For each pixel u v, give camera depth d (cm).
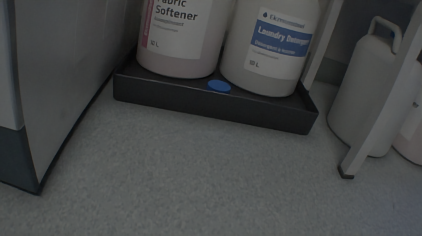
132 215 39.5
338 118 70.6
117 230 36.6
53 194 38.0
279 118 65.4
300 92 78.4
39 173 35.7
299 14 60.1
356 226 45.6
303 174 55.9
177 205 43.2
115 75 59.5
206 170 51.3
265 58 66.7
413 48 39.7
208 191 47.1
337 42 96.7
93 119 56.0
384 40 58.6
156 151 52.5
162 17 61.9
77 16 38.6
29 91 29.4
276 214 45.6
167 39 64.3
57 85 38.3
